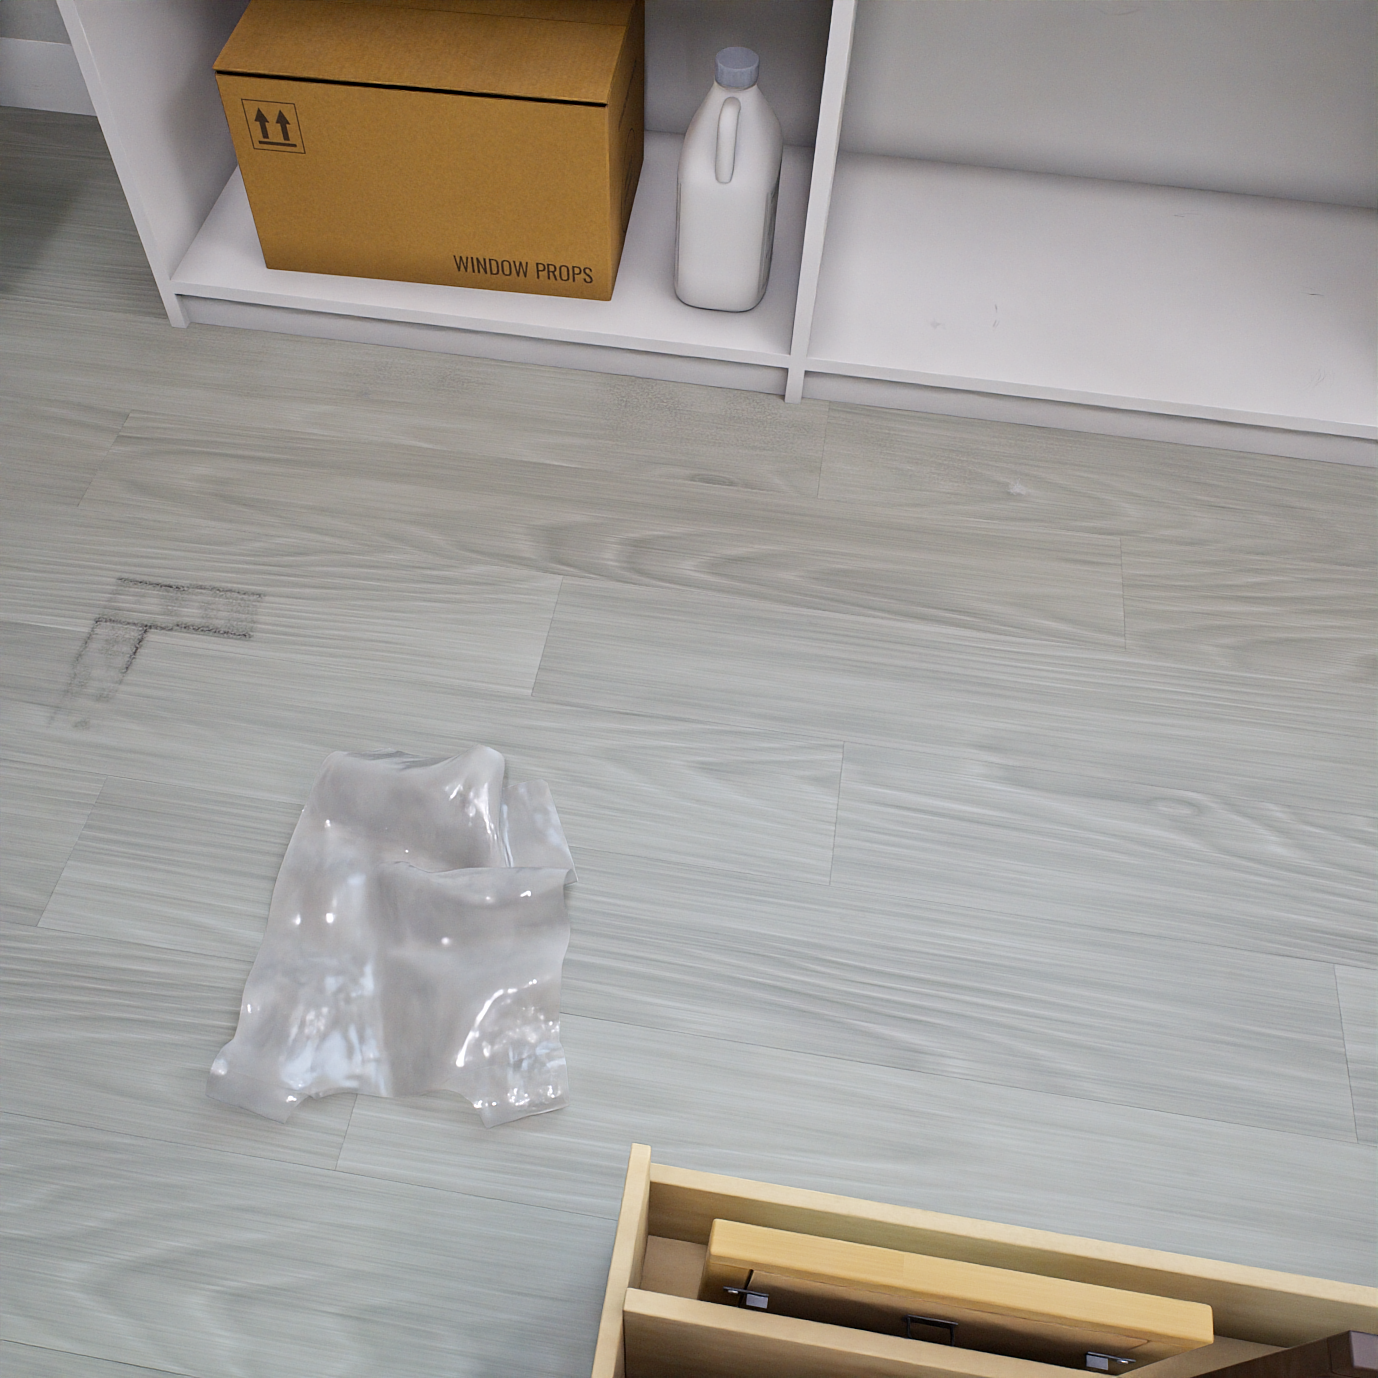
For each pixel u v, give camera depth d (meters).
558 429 1.474
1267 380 1.434
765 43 1.572
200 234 1.554
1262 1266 0.983
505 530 1.388
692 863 1.168
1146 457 1.461
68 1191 1.003
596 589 1.344
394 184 1.405
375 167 1.392
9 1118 1.033
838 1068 1.065
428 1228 0.991
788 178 1.632
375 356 1.538
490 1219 0.995
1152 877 1.166
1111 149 1.608
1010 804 1.207
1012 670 1.293
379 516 1.397
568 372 1.527
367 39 1.355
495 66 1.330
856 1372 0.756
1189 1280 0.842
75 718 1.247
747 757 1.232
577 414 1.488
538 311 1.484
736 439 1.469
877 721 1.257
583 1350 0.945
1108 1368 0.779
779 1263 0.682
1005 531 1.396
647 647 1.303
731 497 1.419
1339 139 1.553
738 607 1.333
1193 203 1.613
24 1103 1.040
